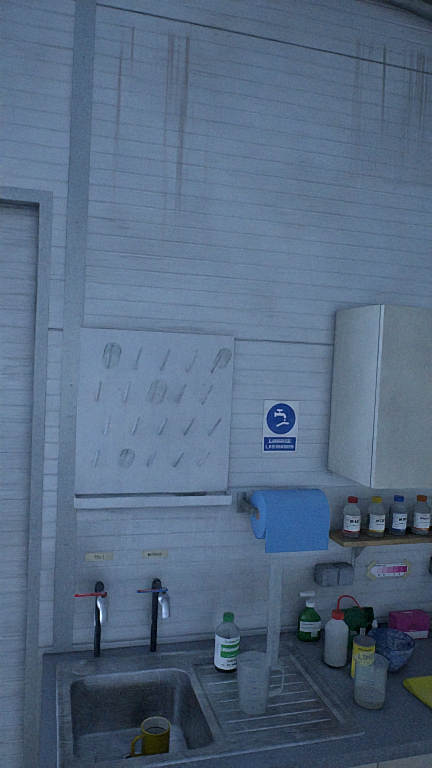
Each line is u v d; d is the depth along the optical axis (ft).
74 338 5.743
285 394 6.395
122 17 5.704
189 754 4.422
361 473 5.847
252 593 6.416
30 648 5.786
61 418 5.750
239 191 6.127
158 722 5.280
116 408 5.853
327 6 6.288
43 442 5.714
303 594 6.356
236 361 6.220
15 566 5.939
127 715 5.526
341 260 6.493
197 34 5.915
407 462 5.719
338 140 6.404
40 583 5.785
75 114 5.629
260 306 6.260
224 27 5.988
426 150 6.713
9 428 5.851
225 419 6.173
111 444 5.858
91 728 5.432
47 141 5.578
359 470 5.887
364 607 6.540
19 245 5.784
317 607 6.646
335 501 6.635
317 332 6.459
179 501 5.887
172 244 5.963
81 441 5.776
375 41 6.463
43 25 5.509
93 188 5.719
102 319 5.812
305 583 6.592
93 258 5.756
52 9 5.522
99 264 5.775
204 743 4.861
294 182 6.290
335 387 6.448
